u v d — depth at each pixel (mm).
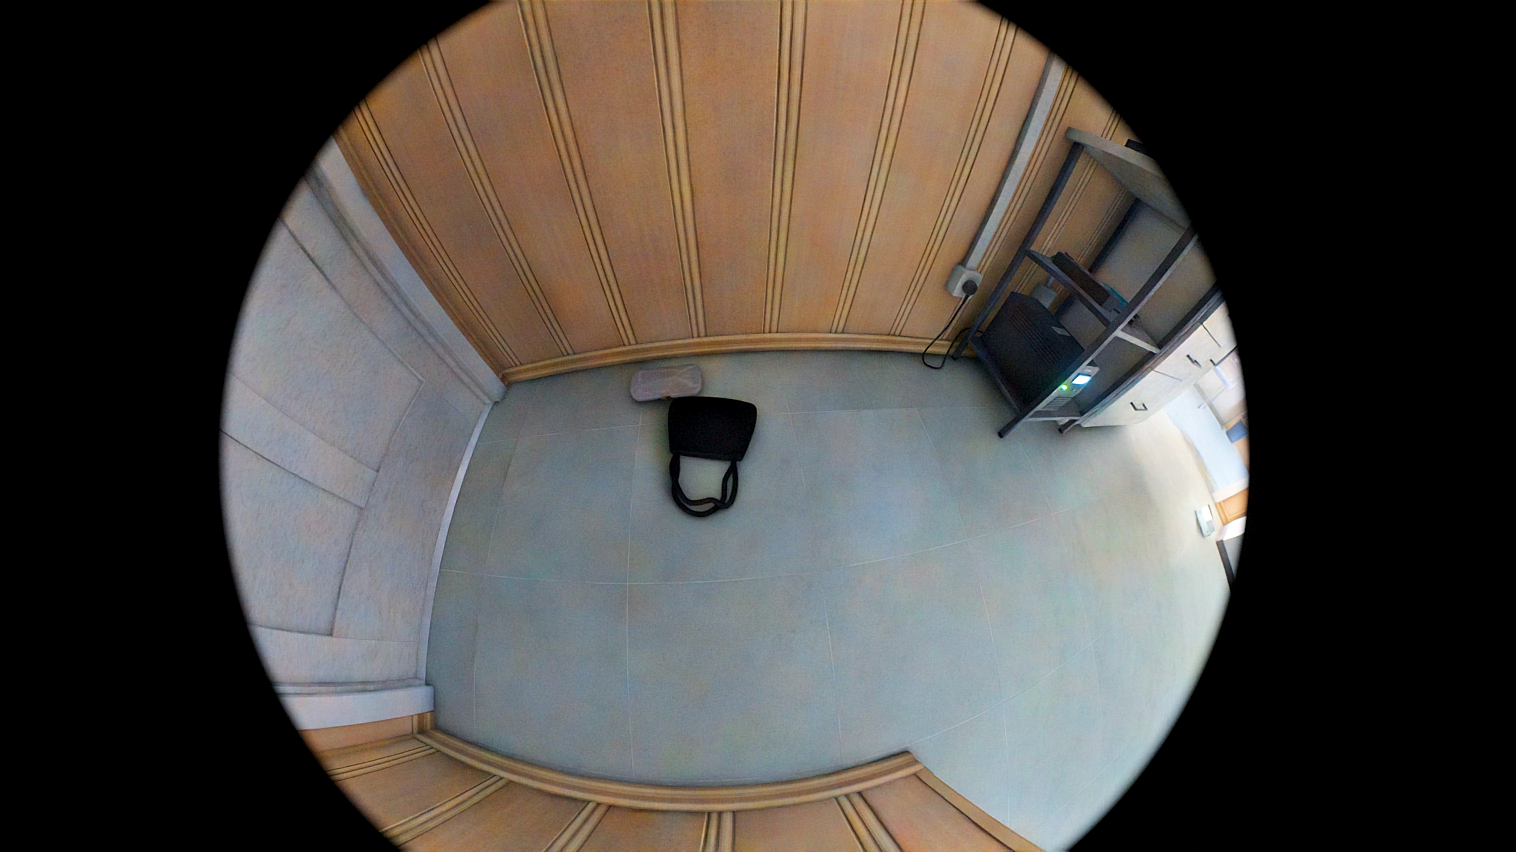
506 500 618
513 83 194
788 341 835
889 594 506
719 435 650
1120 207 262
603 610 501
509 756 325
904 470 644
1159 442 672
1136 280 315
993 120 247
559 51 173
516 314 633
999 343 668
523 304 613
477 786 219
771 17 168
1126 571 430
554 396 789
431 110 165
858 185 438
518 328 674
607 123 308
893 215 489
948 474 635
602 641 470
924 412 735
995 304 631
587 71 217
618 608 505
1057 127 196
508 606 491
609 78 237
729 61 237
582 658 451
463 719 347
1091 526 522
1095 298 342
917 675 418
